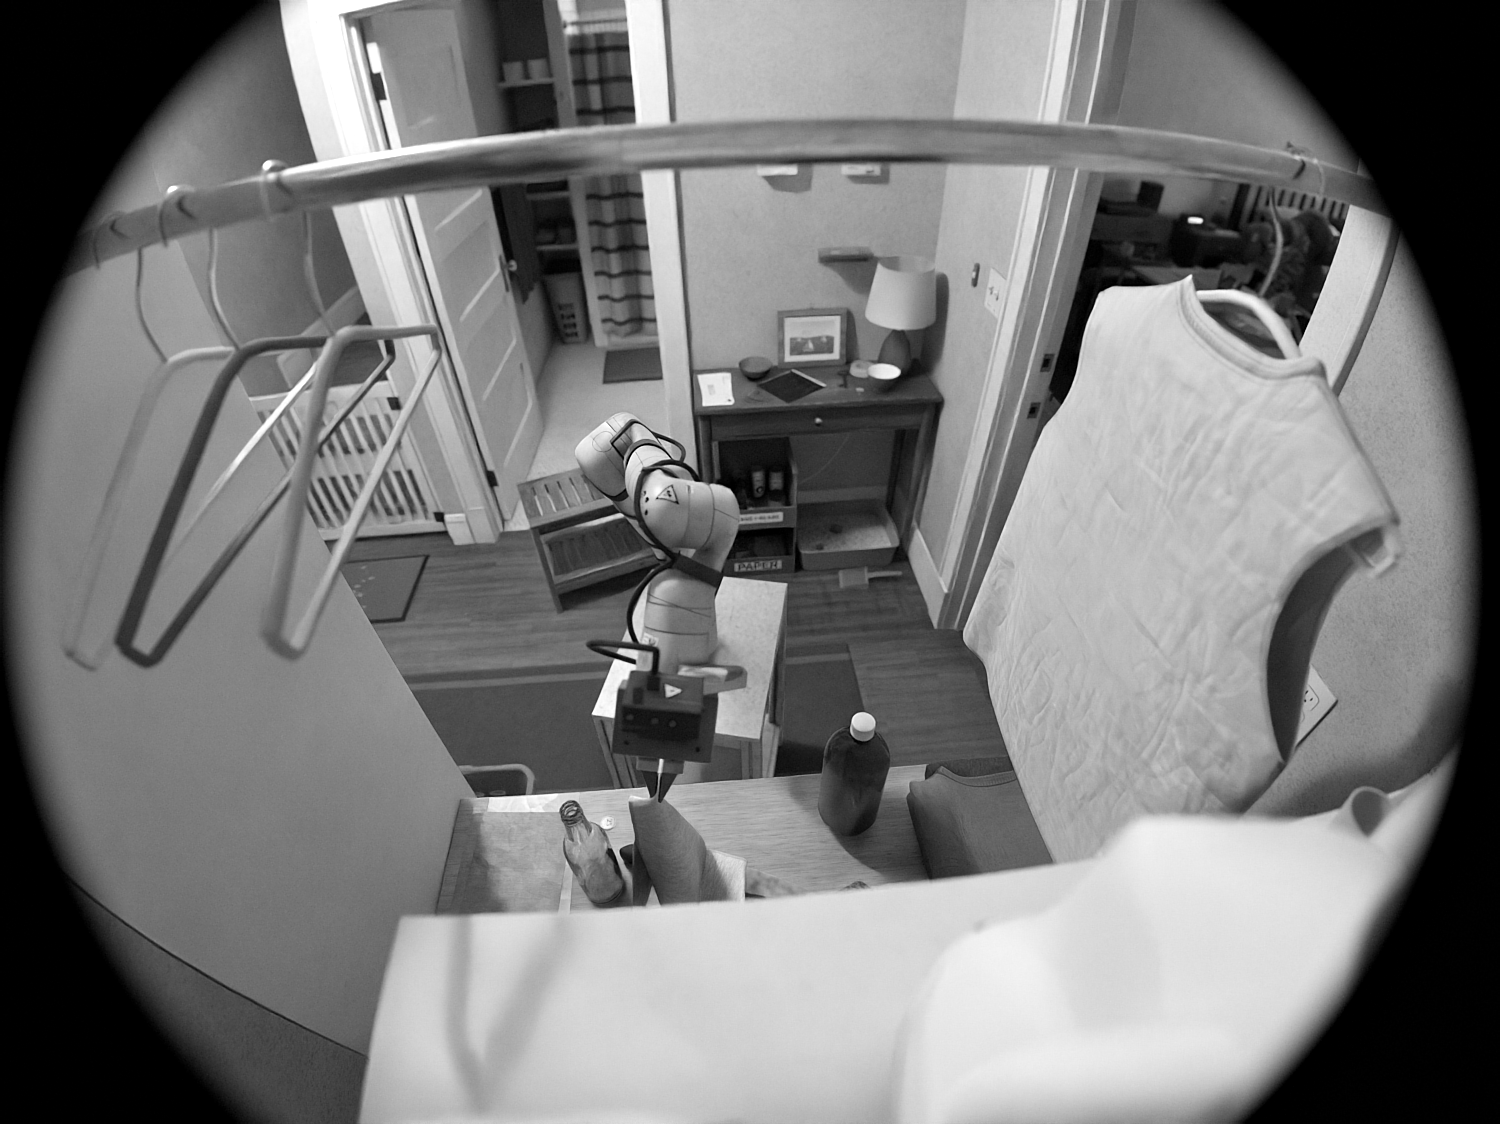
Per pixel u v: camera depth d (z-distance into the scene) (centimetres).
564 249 444.2
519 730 220.0
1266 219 490.4
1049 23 132.1
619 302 425.4
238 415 58.1
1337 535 35.1
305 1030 57.9
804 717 221.0
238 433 58.0
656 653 51.9
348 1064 63.8
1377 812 32.5
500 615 261.2
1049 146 33.9
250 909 53.6
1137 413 53.2
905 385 232.3
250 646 58.3
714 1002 30.2
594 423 372.9
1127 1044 12.8
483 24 314.1
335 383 306.4
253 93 261.5
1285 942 11.9
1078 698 66.1
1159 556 51.8
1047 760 73.4
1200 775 48.5
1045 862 88.6
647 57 177.1
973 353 200.8
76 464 39.1
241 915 52.3
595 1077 27.8
